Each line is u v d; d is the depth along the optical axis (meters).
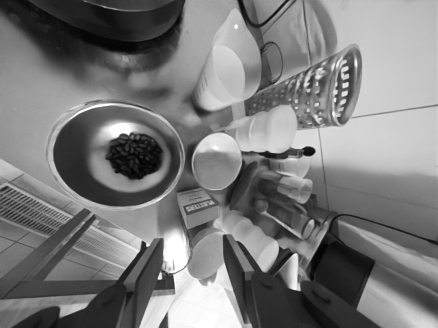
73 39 0.150
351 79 0.206
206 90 0.167
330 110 0.170
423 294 0.281
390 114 0.227
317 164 0.414
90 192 0.145
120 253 0.977
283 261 0.269
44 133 0.153
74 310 0.229
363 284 0.324
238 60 0.175
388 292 0.298
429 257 0.344
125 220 0.216
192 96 0.226
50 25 0.140
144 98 0.197
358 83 0.202
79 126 0.132
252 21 0.267
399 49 0.180
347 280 0.346
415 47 0.171
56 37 0.144
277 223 0.492
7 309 0.186
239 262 0.056
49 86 0.148
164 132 0.183
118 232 0.931
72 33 0.149
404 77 0.192
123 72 0.179
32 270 0.240
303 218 0.382
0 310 0.183
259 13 0.269
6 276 0.214
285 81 0.227
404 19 0.164
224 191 0.319
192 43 0.216
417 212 0.295
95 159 0.165
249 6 0.257
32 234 0.712
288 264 0.313
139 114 0.157
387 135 0.247
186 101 0.230
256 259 0.295
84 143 0.149
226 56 0.165
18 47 0.133
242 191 0.307
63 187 0.125
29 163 0.151
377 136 0.259
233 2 0.239
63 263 0.805
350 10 0.188
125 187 0.186
